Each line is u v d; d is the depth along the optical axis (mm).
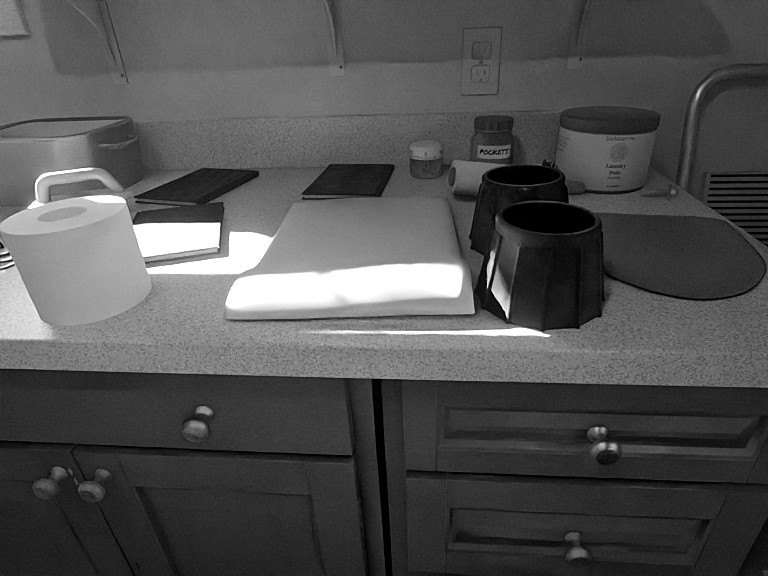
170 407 535
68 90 967
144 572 706
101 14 886
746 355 400
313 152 968
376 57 892
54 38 921
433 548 619
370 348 429
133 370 465
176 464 581
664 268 518
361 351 431
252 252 619
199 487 599
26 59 944
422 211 691
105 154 834
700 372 412
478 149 840
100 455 585
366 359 435
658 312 459
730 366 406
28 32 913
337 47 884
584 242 416
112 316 490
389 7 851
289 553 653
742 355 400
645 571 607
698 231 601
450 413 514
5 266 602
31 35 922
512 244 433
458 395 492
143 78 944
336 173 897
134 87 954
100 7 883
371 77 909
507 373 429
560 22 840
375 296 459
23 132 933
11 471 616
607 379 423
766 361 401
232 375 504
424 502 577
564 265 419
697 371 411
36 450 591
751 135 902
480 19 848
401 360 432
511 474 558
